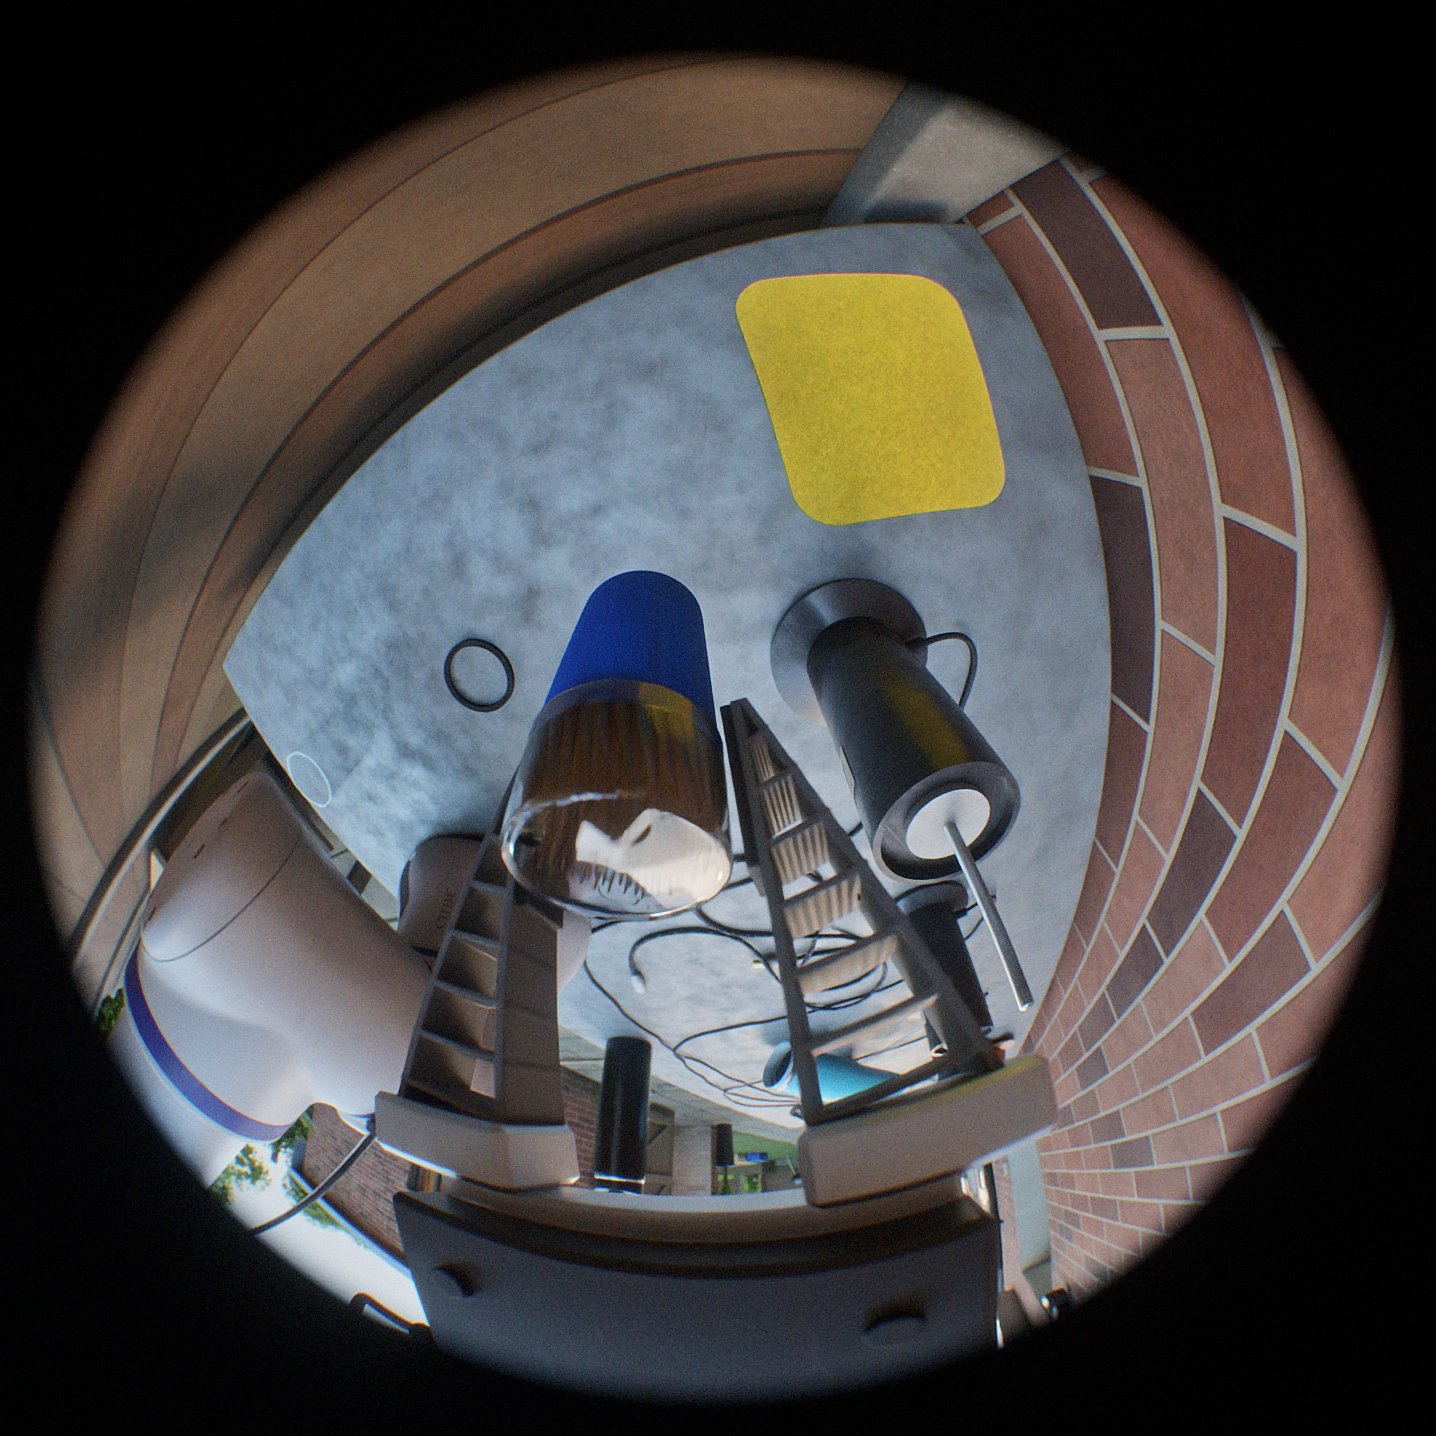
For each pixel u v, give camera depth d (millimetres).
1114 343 121
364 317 113
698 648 93
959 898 410
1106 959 435
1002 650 284
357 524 230
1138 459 176
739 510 243
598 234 152
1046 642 279
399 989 195
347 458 272
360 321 114
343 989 155
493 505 235
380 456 208
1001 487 223
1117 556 261
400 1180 1808
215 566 206
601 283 230
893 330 176
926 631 279
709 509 243
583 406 208
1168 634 229
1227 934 167
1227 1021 129
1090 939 494
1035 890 430
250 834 133
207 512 138
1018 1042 807
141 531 73
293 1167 1449
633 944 449
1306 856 79
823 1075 543
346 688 295
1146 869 327
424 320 158
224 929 99
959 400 196
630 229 158
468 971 66
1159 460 155
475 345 236
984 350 177
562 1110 53
